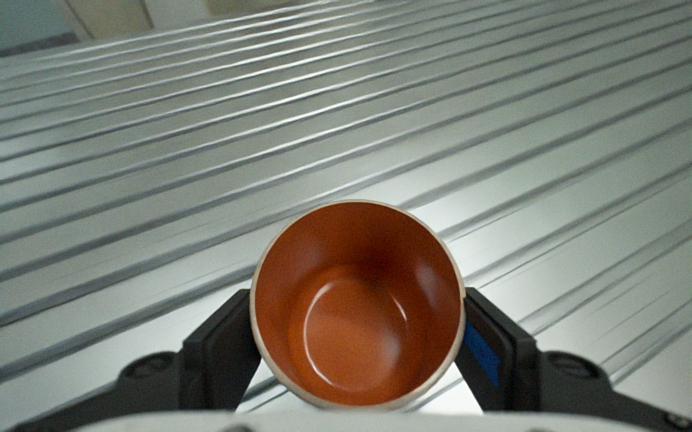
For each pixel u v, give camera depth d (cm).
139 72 35.6
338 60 36.1
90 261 19.9
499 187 23.0
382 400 14.2
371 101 30.6
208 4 115.7
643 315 16.9
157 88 33.2
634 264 20.1
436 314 13.1
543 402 5.2
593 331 16.4
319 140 28.1
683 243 19.7
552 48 36.6
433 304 13.6
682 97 29.6
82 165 25.8
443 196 22.7
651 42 36.9
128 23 109.2
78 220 22.1
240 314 9.2
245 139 27.4
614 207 23.0
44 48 186.6
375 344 16.2
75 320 17.5
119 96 32.4
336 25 42.4
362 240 15.5
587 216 21.4
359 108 29.9
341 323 16.9
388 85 32.4
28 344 16.8
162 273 19.3
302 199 22.8
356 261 18.0
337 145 26.5
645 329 16.4
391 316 17.1
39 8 174.8
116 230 21.4
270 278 12.0
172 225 21.6
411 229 12.5
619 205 23.1
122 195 23.5
